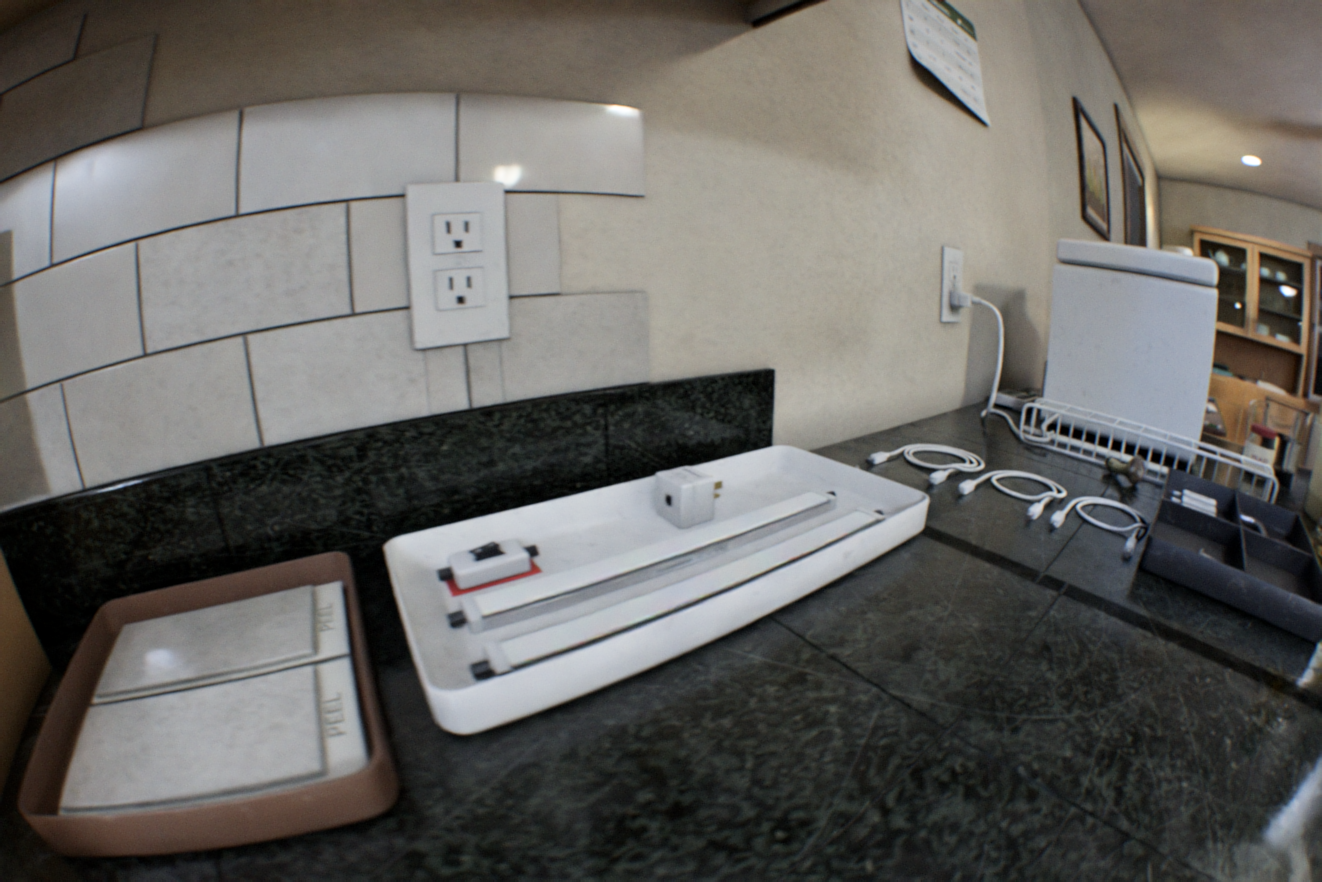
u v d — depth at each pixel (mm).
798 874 141
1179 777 121
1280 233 1654
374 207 294
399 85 277
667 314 444
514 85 319
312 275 285
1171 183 2472
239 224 247
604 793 182
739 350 497
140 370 231
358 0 236
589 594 310
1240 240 1926
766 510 401
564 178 359
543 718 222
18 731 108
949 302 688
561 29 321
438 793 175
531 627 285
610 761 198
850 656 255
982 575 315
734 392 492
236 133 225
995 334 822
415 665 252
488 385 373
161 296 228
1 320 147
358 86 262
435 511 368
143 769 126
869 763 186
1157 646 206
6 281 143
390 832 153
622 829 165
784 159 467
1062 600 273
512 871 144
